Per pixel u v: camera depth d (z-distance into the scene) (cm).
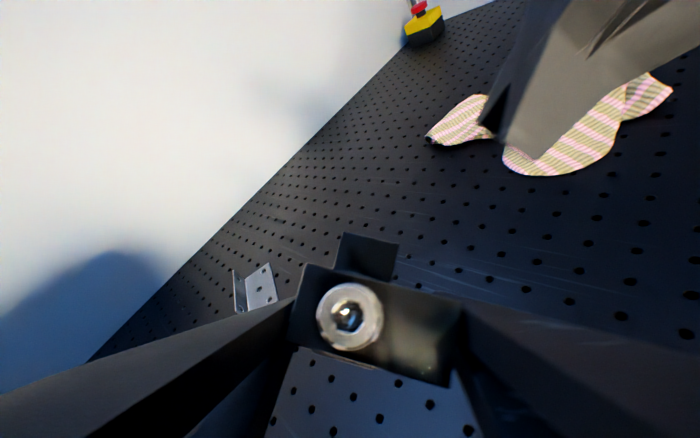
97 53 40.1
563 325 5.4
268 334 7.2
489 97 6.0
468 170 32.9
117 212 44.1
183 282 46.9
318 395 23.0
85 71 39.5
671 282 17.4
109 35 40.6
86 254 42.3
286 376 25.6
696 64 27.9
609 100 28.2
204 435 6.1
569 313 18.8
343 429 20.4
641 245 19.5
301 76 61.7
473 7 74.6
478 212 28.1
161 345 5.4
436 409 18.6
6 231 36.8
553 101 5.3
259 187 58.9
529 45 5.1
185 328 37.8
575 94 5.4
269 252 41.3
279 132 60.1
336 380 23.2
